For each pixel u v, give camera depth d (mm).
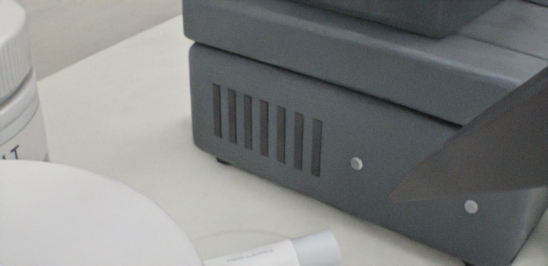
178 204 295
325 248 224
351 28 247
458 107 224
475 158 80
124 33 503
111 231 115
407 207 255
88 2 461
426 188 95
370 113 250
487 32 248
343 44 245
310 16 259
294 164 284
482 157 78
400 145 246
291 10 265
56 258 107
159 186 307
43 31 431
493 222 232
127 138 347
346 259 262
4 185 127
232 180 312
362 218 275
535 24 260
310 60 258
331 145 267
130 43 468
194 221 284
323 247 225
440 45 234
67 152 333
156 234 114
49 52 441
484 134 75
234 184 310
